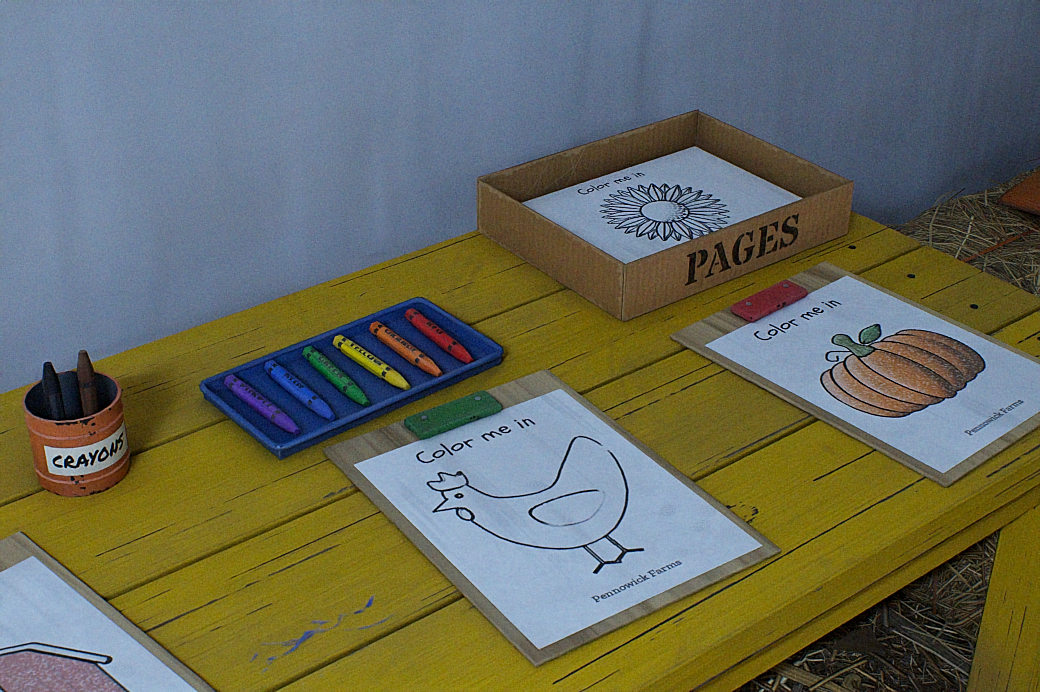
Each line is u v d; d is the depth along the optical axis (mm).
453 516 1167
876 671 1781
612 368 1357
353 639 1057
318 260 1585
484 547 1135
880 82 2049
